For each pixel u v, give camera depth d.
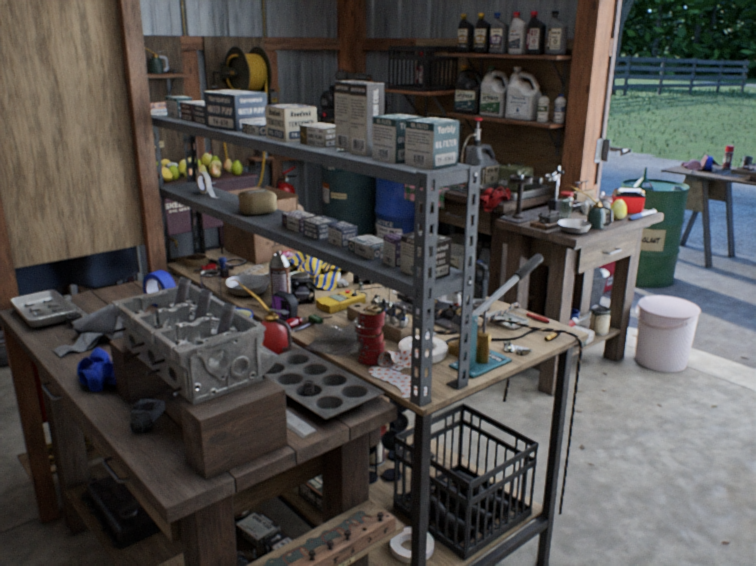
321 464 1.723
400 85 4.624
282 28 4.880
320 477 2.315
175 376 1.434
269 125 1.937
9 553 2.364
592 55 3.621
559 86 3.954
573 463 2.900
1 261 2.184
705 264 5.454
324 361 1.815
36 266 2.396
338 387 1.681
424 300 1.526
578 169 3.835
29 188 2.218
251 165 5.004
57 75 2.186
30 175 2.210
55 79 2.185
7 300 2.227
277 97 4.900
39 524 2.506
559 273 3.245
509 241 3.438
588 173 3.873
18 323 2.119
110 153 2.359
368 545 1.590
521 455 2.105
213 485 1.358
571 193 3.390
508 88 4.021
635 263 3.668
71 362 1.868
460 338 1.703
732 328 4.293
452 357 1.873
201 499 1.340
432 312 1.555
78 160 2.296
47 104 2.188
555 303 3.301
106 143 2.342
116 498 2.263
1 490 2.693
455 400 1.677
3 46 2.067
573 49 3.698
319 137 1.791
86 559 2.340
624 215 3.405
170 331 1.434
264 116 2.145
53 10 2.130
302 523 2.524
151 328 1.438
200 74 4.567
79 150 2.289
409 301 2.208
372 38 5.106
